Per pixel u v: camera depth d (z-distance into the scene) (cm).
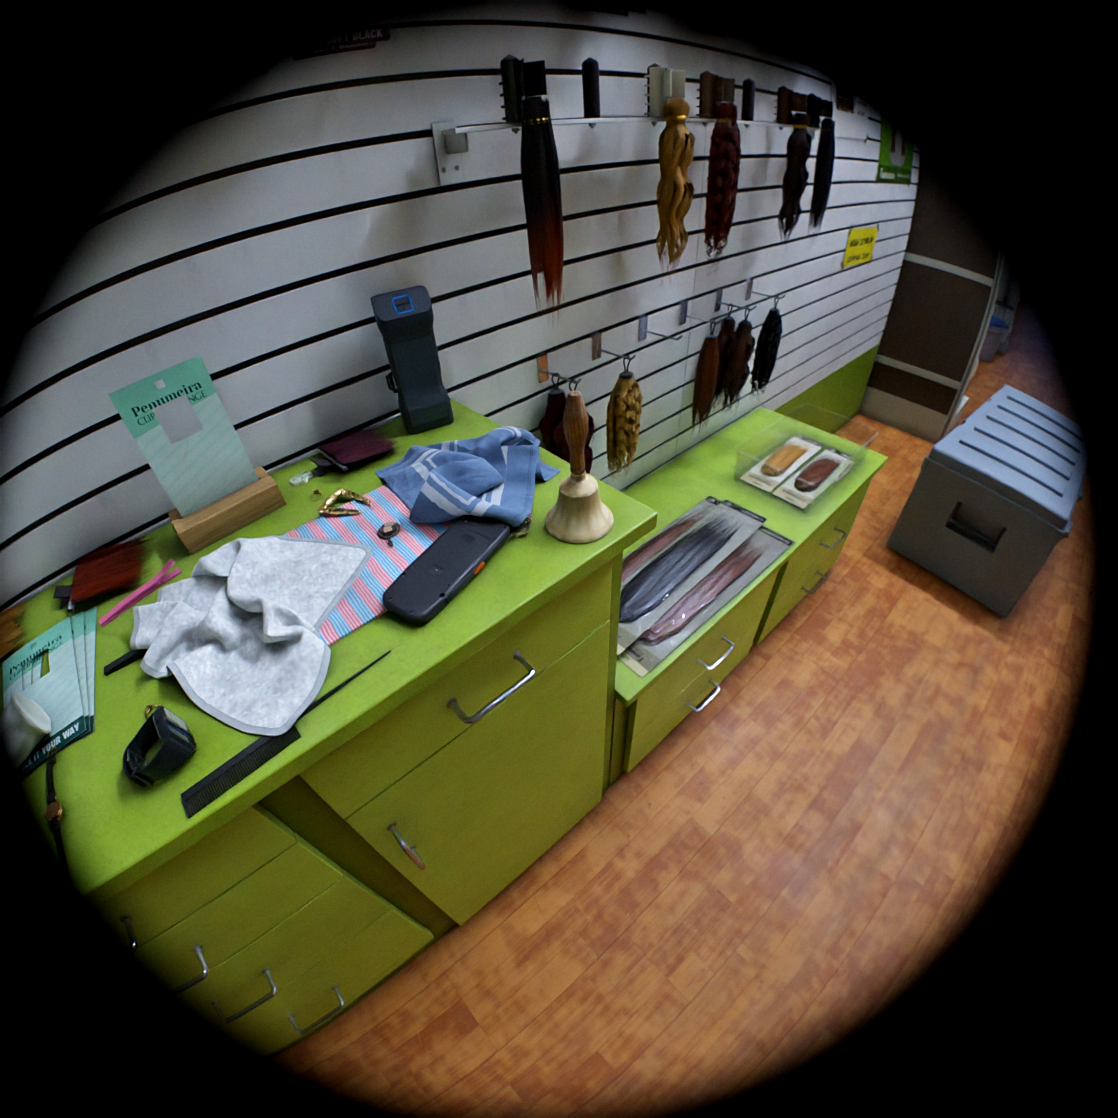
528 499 62.0
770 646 150.9
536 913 104.3
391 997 93.1
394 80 56.3
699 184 98.8
